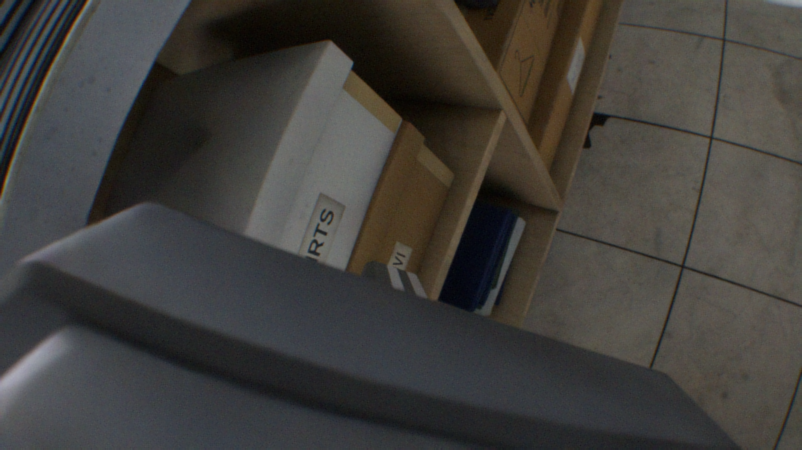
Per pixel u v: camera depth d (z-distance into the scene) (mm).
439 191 438
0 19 72
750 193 743
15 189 87
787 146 714
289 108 254
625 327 816
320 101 266
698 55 843
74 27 89
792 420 617
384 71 452
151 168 359
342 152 306
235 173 267
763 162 738
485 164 454
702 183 798
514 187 727
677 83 858
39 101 88
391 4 313
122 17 100
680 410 53
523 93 669
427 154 398
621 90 920
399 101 522
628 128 895
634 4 946
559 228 924
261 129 264
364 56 427
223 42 476
